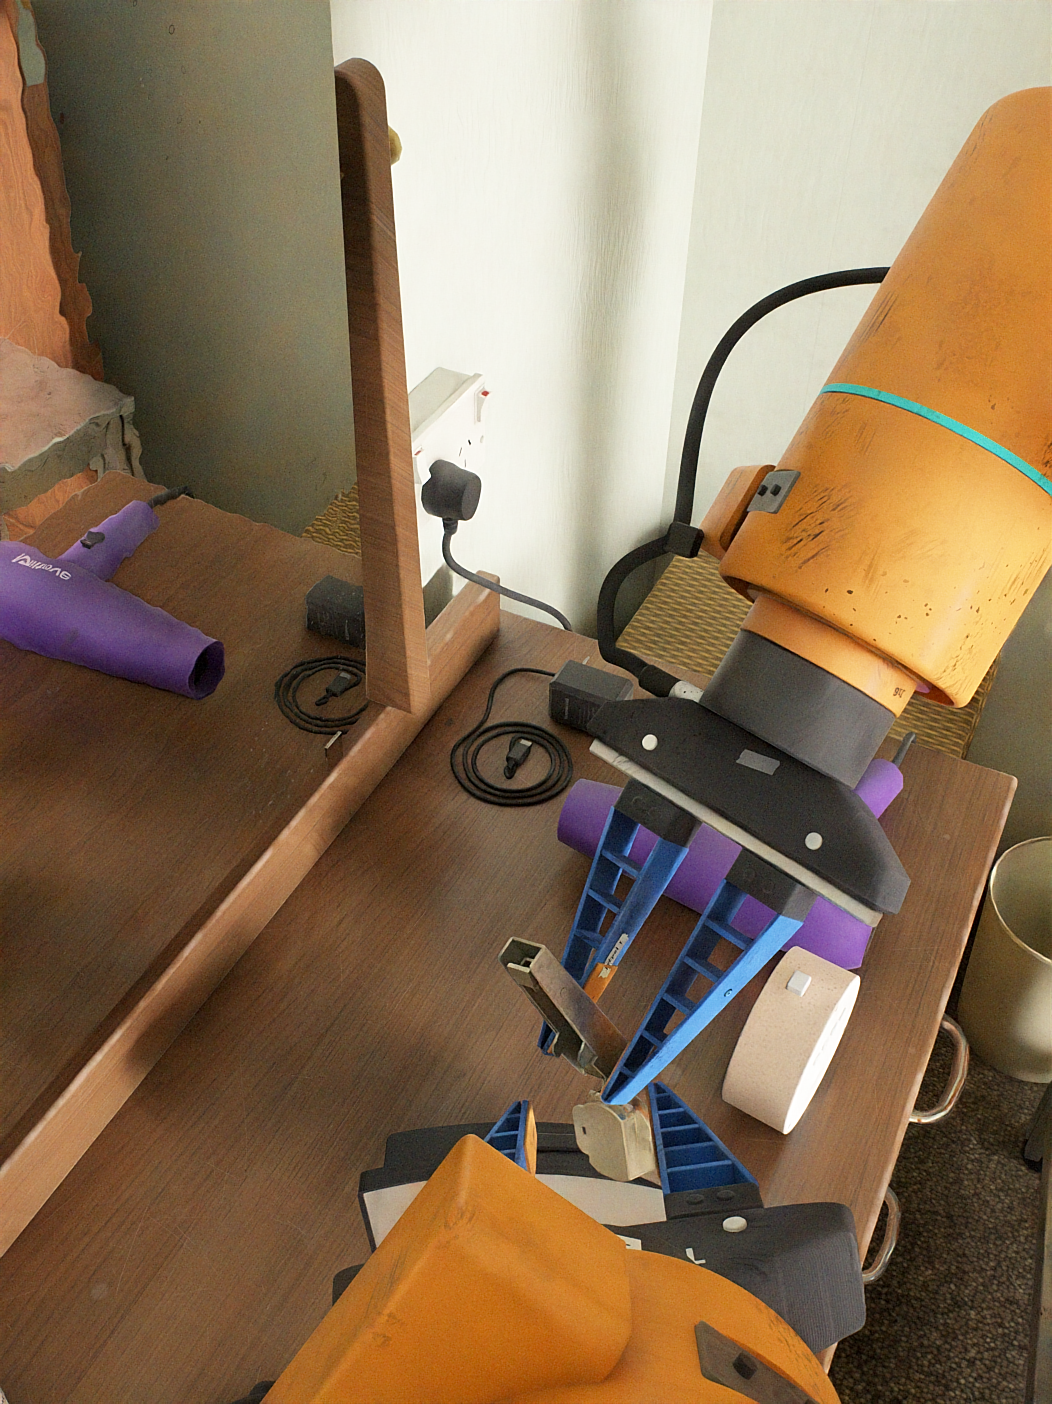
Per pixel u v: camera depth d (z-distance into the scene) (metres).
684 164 1.368
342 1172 0.804
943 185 0.476
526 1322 0.222
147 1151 0.812
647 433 1.536
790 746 0.461
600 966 0.499
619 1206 0.732
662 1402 0.218
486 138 0.976
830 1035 0.803
